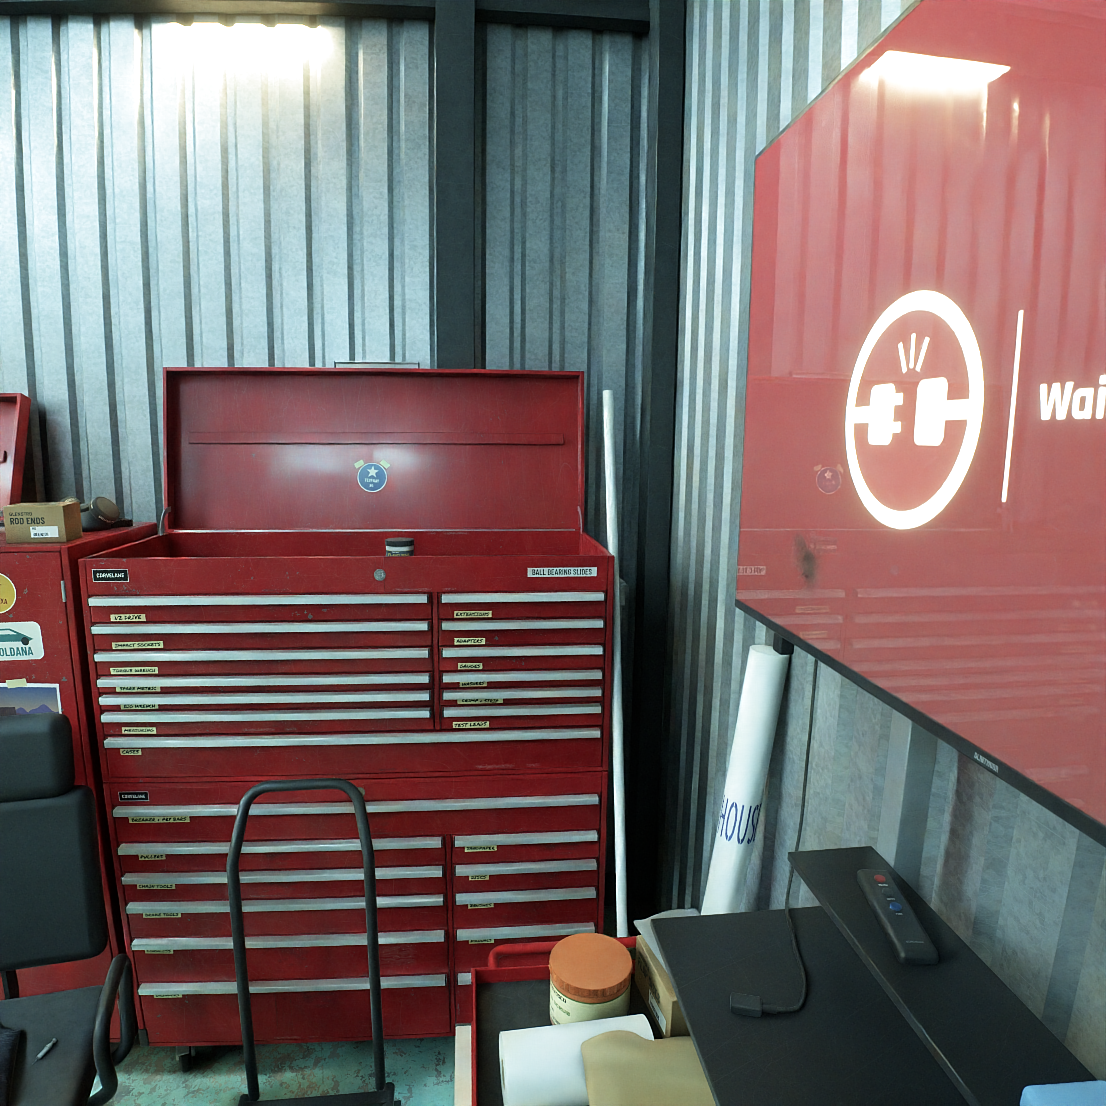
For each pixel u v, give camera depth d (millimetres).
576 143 2278
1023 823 834
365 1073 1970
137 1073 1927
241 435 2180
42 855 1569
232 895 1549
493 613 1762
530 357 2378
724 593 1868
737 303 1747
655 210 2158
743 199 1658
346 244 2261
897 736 880
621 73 2254
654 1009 1226
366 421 2226
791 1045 711
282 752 1768
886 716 1108
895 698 736
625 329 2393
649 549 2331
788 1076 674
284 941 1831
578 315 2370
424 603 1741
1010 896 851
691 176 2064
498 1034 1198
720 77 1788
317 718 1737
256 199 2210
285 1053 2027
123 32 2086
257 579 1691
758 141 1568
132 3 2027
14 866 1549
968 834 901
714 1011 759
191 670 1711
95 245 2183
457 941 1903
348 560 1705
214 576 1680
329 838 1822
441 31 2078
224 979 1857
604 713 1835
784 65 1423
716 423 1922
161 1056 1991
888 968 705
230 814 1756
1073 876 732
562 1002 1179
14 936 1547
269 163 2216
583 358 2395
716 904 1507
